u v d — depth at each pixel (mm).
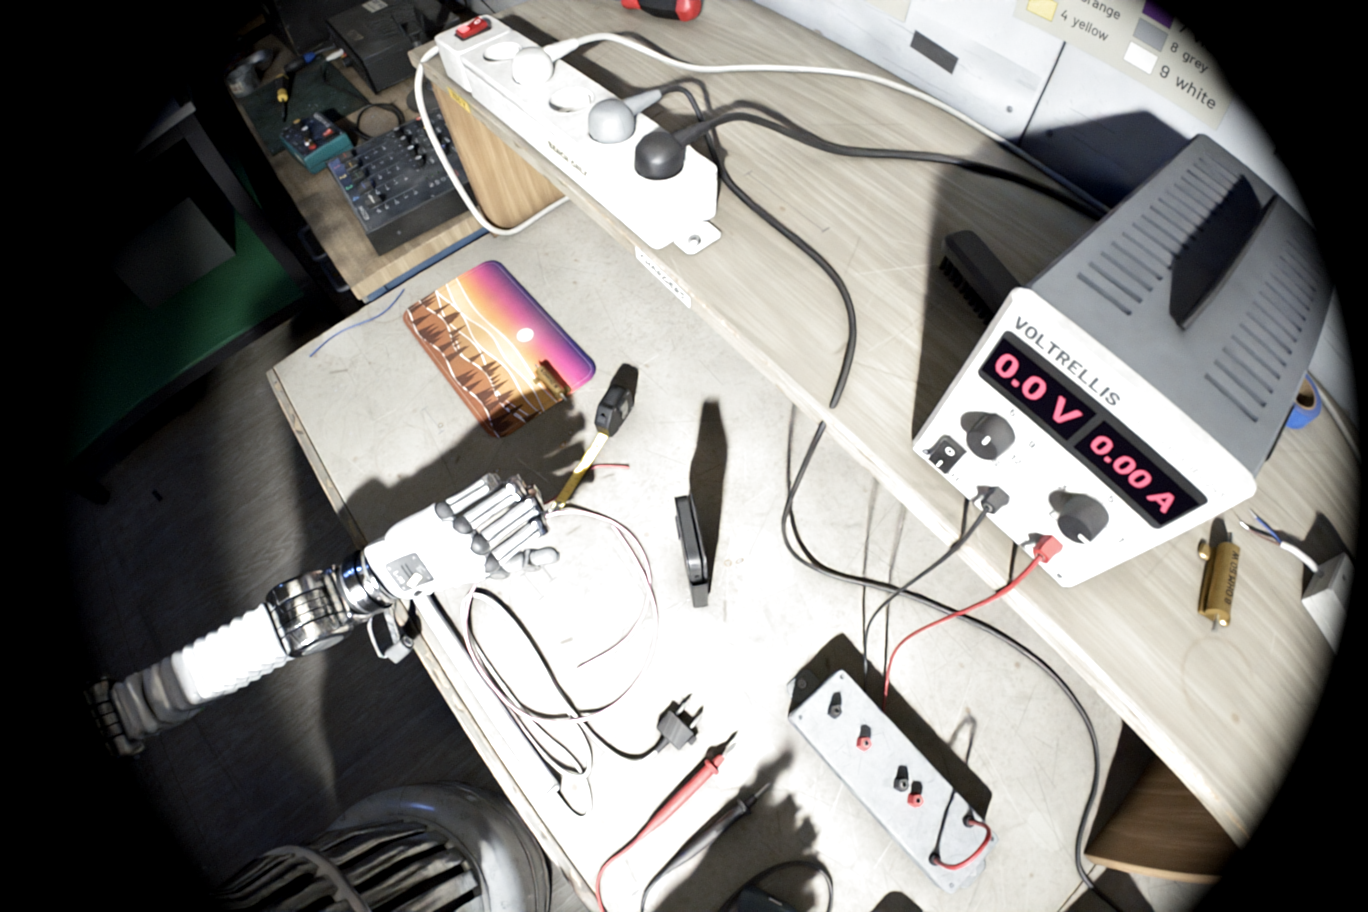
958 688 593
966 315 428
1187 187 281
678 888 516
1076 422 253
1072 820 532
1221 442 211
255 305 1578
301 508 1550
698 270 449
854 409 393
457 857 947
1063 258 254
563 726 581
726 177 485
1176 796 466
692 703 590
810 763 564
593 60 588
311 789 1237
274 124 1058
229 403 1709
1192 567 341
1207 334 235
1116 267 252
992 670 600
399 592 534
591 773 562
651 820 536
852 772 524
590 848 531
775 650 613
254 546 1500
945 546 661
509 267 855
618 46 600
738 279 444
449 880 867
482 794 1155
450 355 783
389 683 1349
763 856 528
